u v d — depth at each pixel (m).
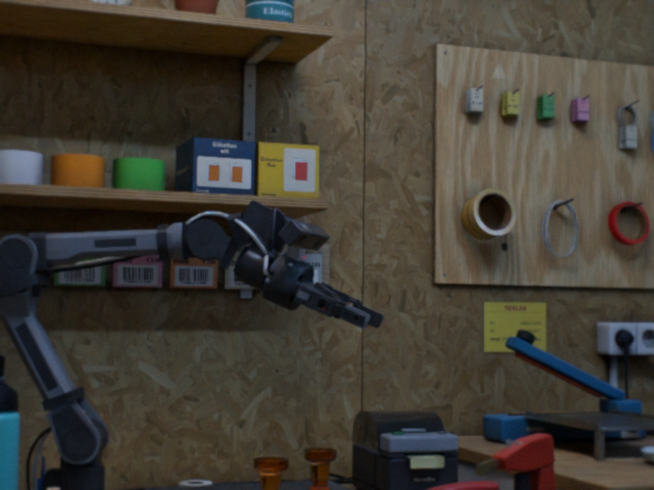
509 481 1.800
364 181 2.132
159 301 1.980
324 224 2.097
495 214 2.211
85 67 1.962
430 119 2.189
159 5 2.015
